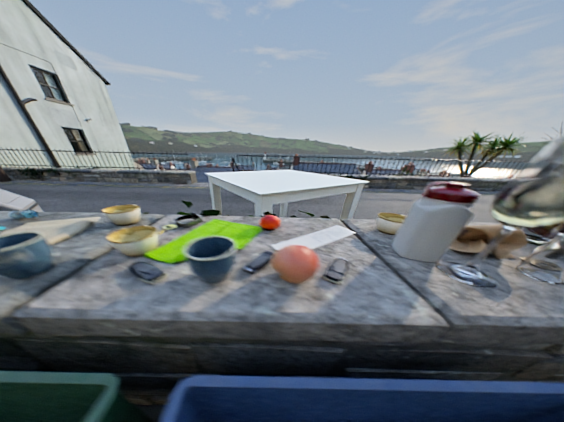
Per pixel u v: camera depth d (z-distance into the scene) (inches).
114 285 11.37
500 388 9.07
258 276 12.49
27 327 10.13
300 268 10.32
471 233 16.87
